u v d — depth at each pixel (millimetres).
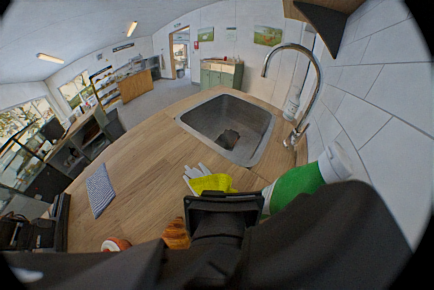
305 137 255
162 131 366
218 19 1290
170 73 3913
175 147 316
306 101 353
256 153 298
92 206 104
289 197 72
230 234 50
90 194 127
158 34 2648
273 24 759
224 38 1661
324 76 148
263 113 514
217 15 1201
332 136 100
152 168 258
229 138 572
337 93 85
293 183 79
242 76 2125
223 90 655
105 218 107
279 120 435
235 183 236
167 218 165
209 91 634
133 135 350
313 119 230
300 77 1001
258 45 1332
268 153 298
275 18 628
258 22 907
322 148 131
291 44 119
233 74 1823
